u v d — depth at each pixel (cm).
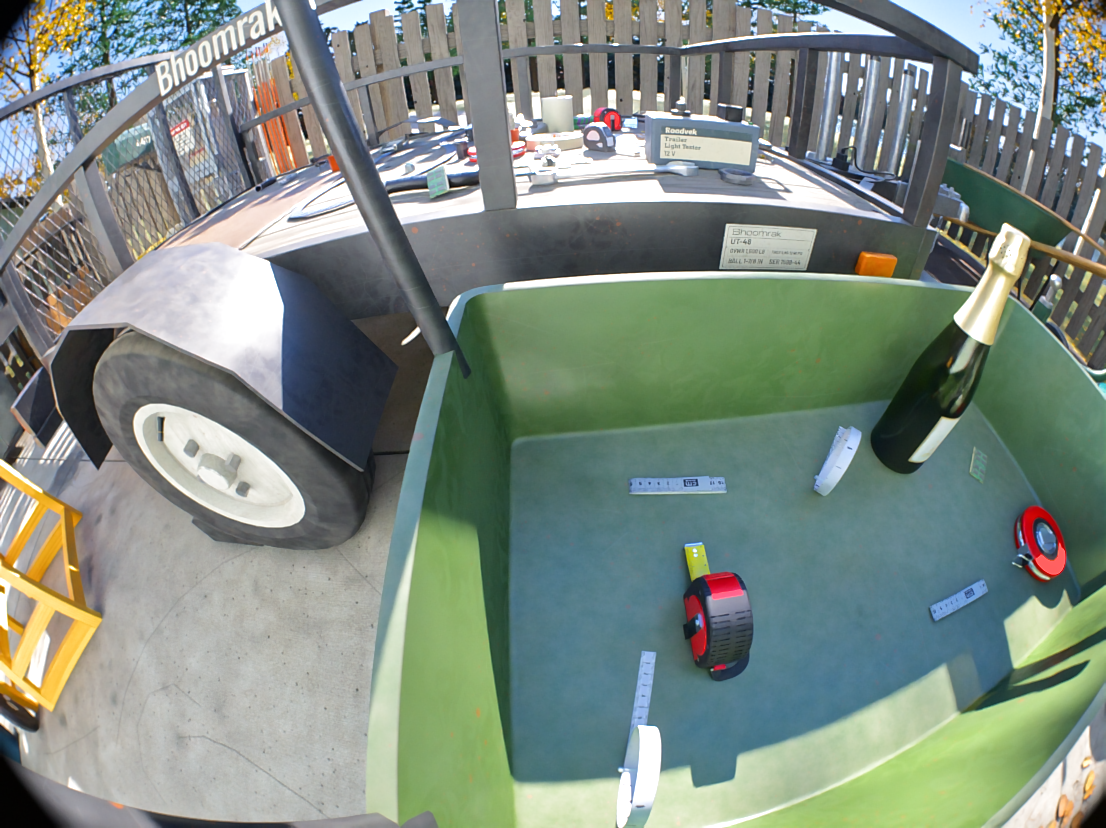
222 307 30.6
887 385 46.0
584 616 32.1
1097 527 18.1
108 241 29.0
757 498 39.4
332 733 40.2
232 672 44.1
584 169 51.1
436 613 18.0
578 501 40.8
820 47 46.1
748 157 52.9
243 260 35.6
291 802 29.4
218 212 94.1
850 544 33.9
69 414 30.2
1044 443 30.5
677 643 29.6
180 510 68.5
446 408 25.2
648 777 16.5
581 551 36.7
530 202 39.8
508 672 28.2
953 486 36.3
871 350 41.5
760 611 30.7
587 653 29.6
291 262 39.3
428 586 17.9
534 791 20.9
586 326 37.5
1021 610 21.9
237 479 49.5
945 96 25.0
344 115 16.0
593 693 27.0
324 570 61.3
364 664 49.5
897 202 90.3
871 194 49.7
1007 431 38.2
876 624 27.3
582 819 18.9
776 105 162.0
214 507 52.8
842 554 33.3
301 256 39.0
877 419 45.8
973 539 30.5
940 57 22.1
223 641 48.0
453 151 79.8
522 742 24.0
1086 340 85.6
